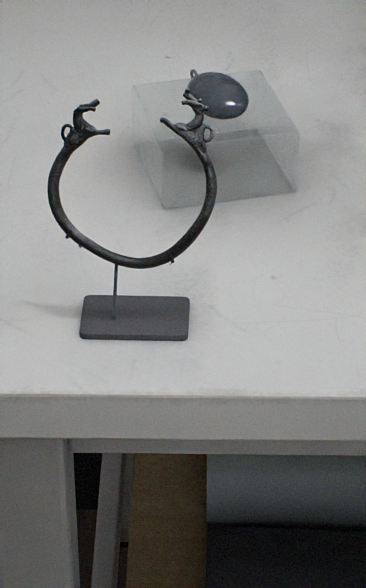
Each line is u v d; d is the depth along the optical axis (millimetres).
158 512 1166
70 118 739
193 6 838
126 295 618
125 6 838
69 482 649
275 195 683
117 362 587
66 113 743
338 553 1053
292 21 823
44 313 613
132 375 581
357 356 590
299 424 579
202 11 833
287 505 1113
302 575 1047
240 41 804
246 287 627
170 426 580
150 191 686
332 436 582
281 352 592
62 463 632
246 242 653
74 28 816
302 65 783
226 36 809
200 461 1212
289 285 628
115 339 598
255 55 791
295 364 586
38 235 657
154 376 580
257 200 680
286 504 1113
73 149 567
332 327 605
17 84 766
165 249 649
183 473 1201
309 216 670
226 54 792
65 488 640
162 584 1107
